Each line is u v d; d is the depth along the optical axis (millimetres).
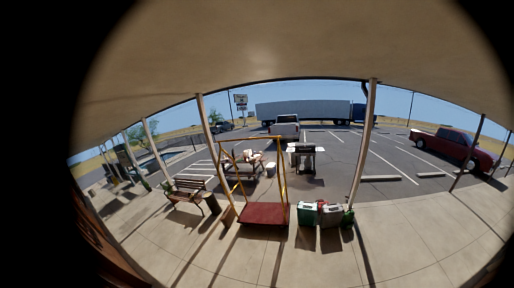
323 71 1237
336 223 1848
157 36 233
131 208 1881
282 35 536
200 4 192
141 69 379
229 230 1903
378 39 482
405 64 701
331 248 1590
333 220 1797
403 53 550
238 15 318
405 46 462
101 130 906
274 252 1570
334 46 661
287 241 1755
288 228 2002
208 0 189
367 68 996
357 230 1832
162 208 2168
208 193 2132
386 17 289
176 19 206
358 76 1308
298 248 1633
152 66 422
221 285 1027
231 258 1417
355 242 1625
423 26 244
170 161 5738
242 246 1631
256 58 816
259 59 844
